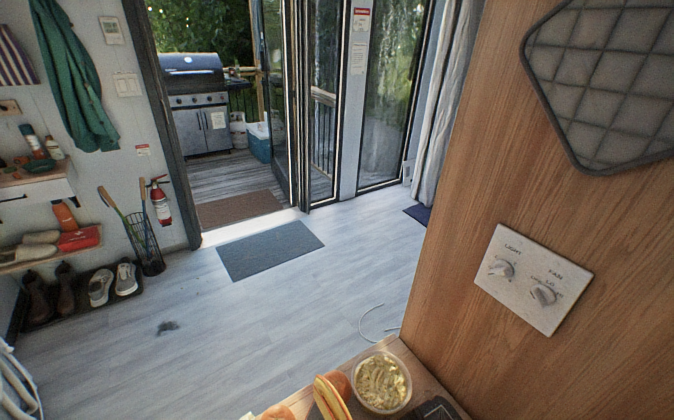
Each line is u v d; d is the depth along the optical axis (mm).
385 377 590
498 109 378
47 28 1279
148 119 1790
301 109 2304
